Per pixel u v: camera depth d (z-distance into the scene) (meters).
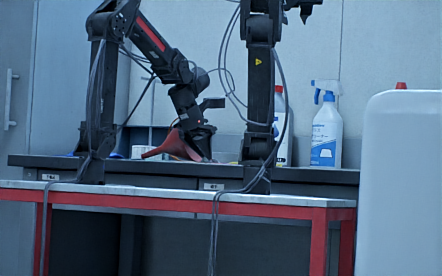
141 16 2.923
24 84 3.431
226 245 3.659
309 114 3.548
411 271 0.525
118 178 3.171
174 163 3.055
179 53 3.032
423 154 0.526
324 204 2.505
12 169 3.435
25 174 3.321
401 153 0.531
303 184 2.910
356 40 3.488
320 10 3.549
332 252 3.488
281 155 3.452
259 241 3.605
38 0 3.447
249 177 2.691
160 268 3.768
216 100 3.113
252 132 2.705
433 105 0.526
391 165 0.532
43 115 3.482
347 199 2.852
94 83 2.843
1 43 3.481
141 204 2.626
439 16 3.368
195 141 3.078
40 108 3.469
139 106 3.839
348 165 3.456
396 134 0.532
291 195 2.879
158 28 3.820
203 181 3.045
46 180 3.285
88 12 3.653
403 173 0.530
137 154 3.344
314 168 3.027
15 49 3.454
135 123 3.843
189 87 3.066
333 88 3.384
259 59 2.663
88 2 3.652
